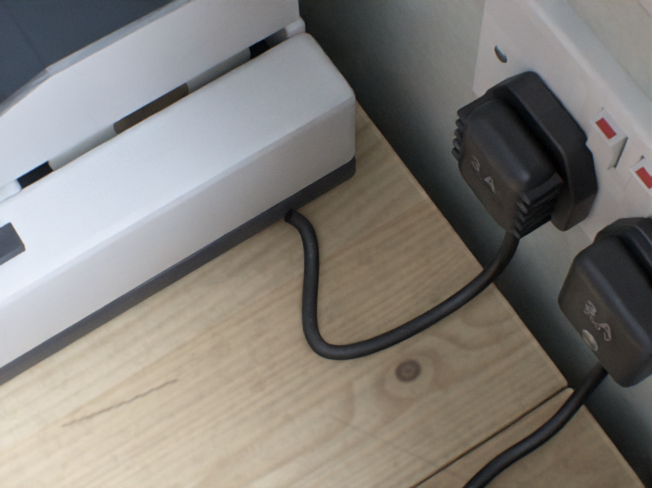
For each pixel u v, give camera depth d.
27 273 0.475
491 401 0.533
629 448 0.581
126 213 0.483
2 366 0.520
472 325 0.545
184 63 0.488
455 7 0.486
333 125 0.508
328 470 0.524
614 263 0.410
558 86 0.422
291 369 0.539
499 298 0.549
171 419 0.532
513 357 0.540
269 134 0.494
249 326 0.546
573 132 0.421
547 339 0.601
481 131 0.428
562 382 0.536
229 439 0.529
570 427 0.529
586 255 0.411
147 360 0.541
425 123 0.587
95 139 0.506
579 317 0.433
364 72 0.625
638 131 0.390
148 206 0.484
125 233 0.483
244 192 0.512
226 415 0.532
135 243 0.494
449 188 0.608
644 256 0.407
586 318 0.427
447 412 0.532
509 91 0.430
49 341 0.524
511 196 0.430
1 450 0.528
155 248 0.508
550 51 0.413
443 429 0.529
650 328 0.402
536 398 0.534
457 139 0.454
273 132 0.494
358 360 0.540
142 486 0.522
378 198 0.566
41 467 0.525
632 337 0.403
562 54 0.406
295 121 0.496
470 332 0.544
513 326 0.545
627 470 0.523
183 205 0.491
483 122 0.428
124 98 0.484
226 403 0.534
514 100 0.430
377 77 0.612
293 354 0.541
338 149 0.529
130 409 0.533
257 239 0.559
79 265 0.482
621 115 0.394
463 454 0.529
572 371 0.594
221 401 0.534
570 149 0.420
